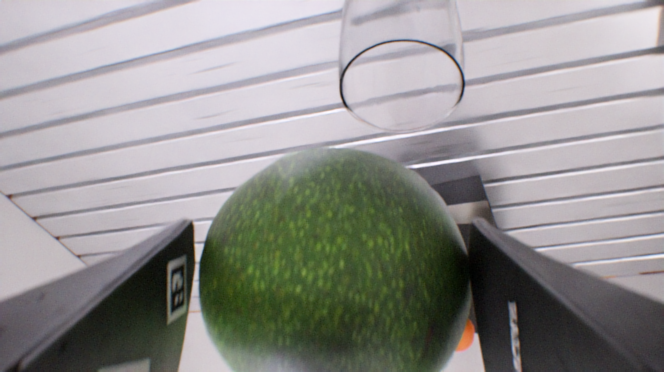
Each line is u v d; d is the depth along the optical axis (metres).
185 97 0.535
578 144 0.541
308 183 0.116
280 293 0.104
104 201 0.678
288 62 0.488
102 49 0.491
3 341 0.068
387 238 0.109
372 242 0.107
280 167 0.125
